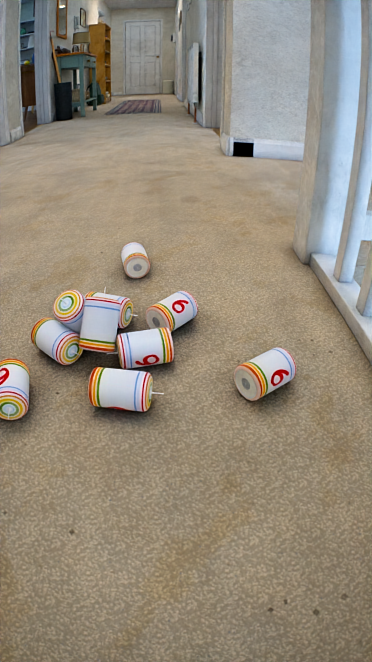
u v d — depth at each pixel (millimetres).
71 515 420
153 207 1213
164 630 317
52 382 594
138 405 523
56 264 904
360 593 335
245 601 342
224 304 768
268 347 666
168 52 7711
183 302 680
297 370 620
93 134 2615
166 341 599
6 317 732
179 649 300
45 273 870
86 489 450
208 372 616
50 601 334
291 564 373
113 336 595
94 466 477
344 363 634
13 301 777
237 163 1760
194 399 571
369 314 684
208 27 2300
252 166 1722
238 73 1640
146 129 2732
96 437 513
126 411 551
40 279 848
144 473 471
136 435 518
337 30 574
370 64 512
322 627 310
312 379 604
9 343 668
